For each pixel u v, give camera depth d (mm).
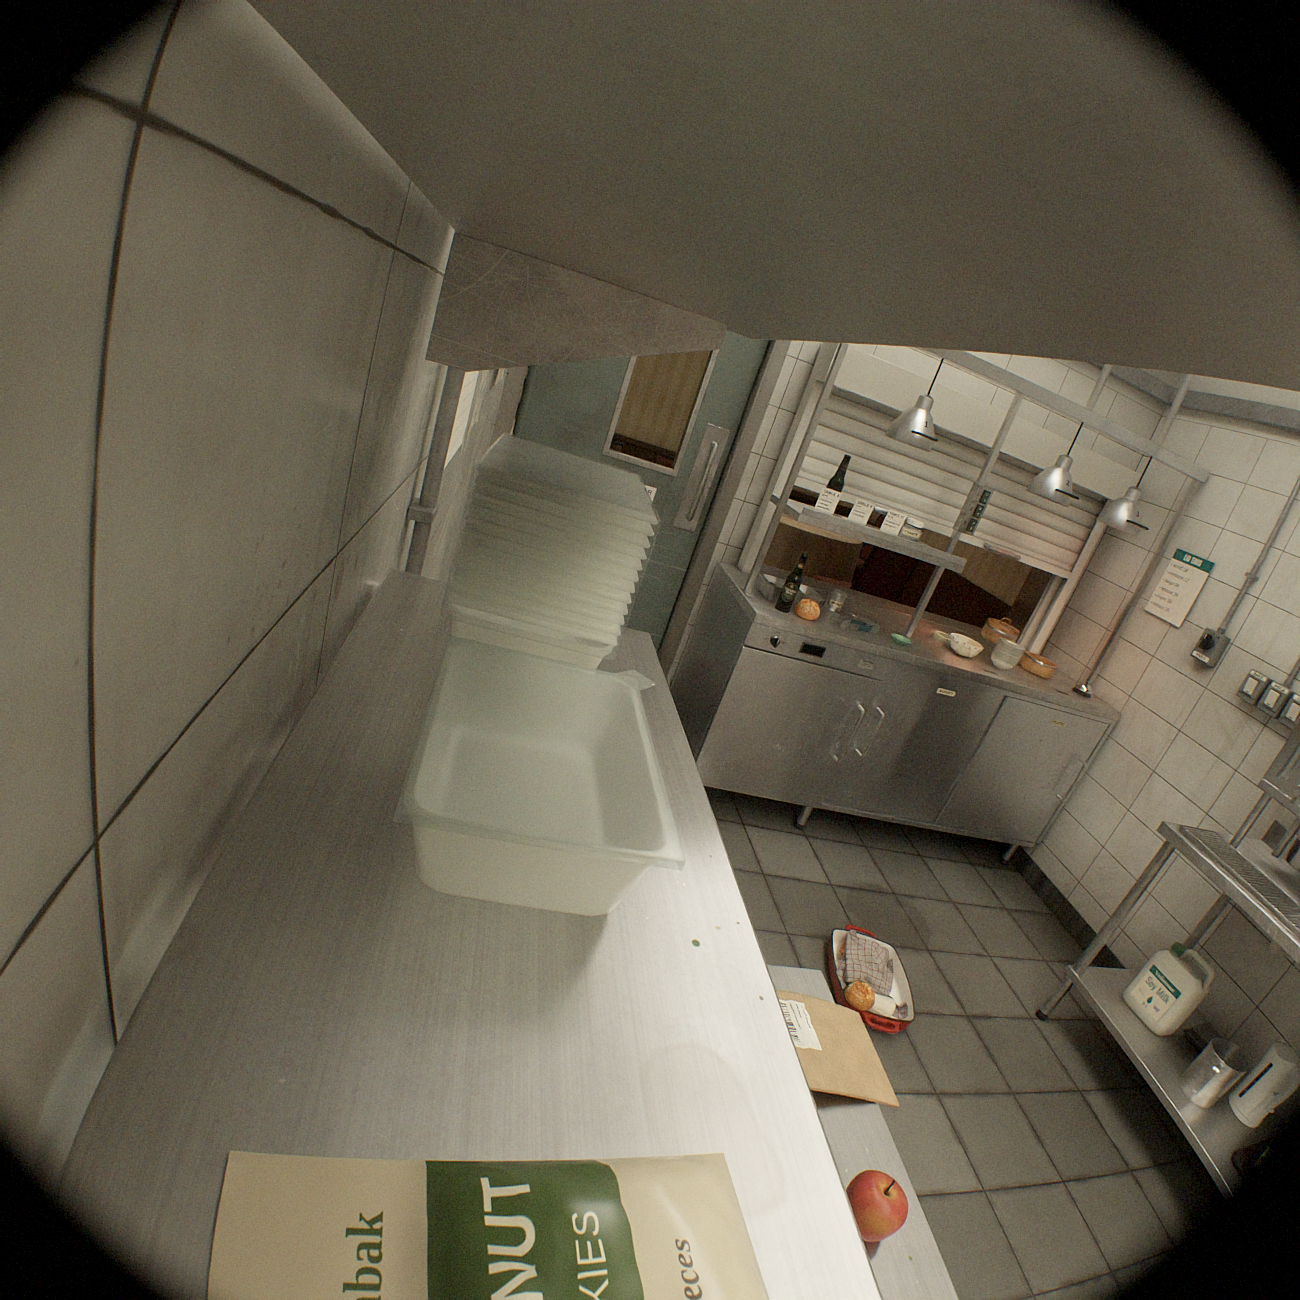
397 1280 176
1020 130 96
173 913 287
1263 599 2404
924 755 2887
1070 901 2951
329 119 235
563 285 543
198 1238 166
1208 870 1869
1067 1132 1886
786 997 907
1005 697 2817
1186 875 2464
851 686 2674
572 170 220
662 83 127
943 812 3015
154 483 190
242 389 237
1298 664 2202
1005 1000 2382
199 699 271
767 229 217
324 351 321
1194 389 2862
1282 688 2229
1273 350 135
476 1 110
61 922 184
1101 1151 1840
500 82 152
